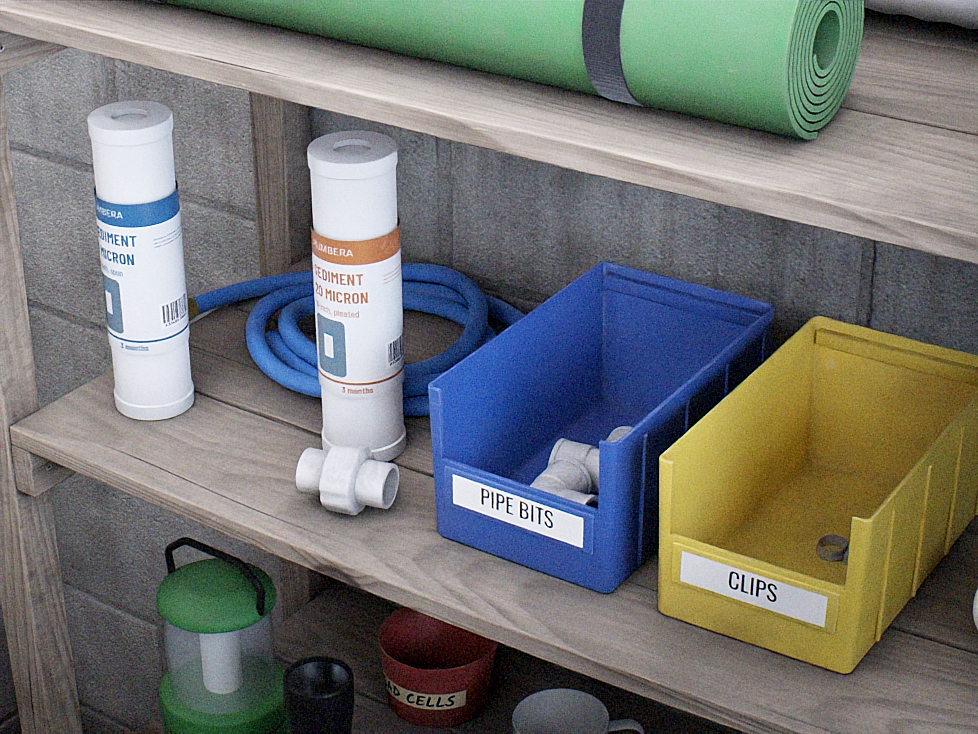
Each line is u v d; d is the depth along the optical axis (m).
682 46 1.097
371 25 1.242
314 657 1.533
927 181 1.047
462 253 1.739
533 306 1.706
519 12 1.161
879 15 1.311
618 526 1.279
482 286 1.739
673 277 1.604
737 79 1.082
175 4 1.384
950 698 1.154
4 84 2.065
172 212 1.509
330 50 1.292
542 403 1.465
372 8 1.231
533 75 1.189
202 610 1.601
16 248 1.527
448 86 1.220
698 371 1.334
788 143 1.108
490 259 1.721
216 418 1.552
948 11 1.220
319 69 1.259
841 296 1.508
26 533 1.588
